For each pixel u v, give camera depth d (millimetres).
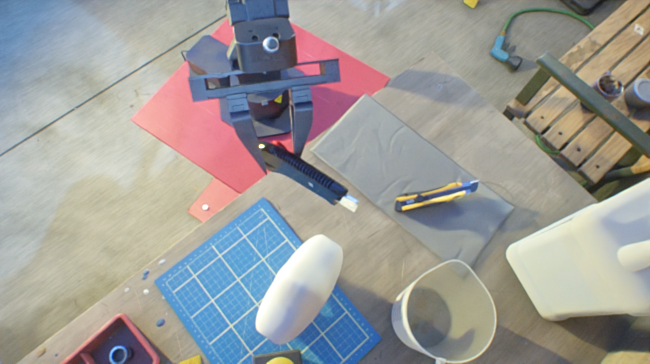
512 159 748
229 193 1596
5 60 1800
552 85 1316
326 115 936
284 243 679
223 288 651
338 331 633
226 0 377
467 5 1980
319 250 550
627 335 634
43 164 1631
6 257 1499
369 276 667
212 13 1920
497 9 1976
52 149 1655
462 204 712
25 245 1516
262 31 322
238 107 409
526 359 629
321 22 1918
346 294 656
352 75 976
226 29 1014
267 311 521
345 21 1924
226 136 911
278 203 706
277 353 592
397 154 743
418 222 698
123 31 1871
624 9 1440
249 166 887
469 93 795
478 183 728
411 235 693
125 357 586
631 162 1706
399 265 675
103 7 1917
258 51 312
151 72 1796
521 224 705
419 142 753
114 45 1842
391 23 1927
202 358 617
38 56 1811
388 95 789
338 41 1882
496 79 1833
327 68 417
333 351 623
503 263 680
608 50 1373
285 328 515
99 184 1608
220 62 915
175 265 661
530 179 735
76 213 1564
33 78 1770
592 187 1266
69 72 1786
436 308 652
